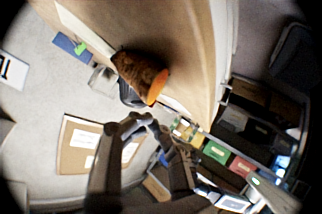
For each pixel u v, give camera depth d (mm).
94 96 401
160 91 91
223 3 56
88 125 418
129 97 179
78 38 99
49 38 132
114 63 76
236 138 1006
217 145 803
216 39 77
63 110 294
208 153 819
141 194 1946
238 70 856
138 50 68
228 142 1052
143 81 61
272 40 283
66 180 360
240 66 783
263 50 416
